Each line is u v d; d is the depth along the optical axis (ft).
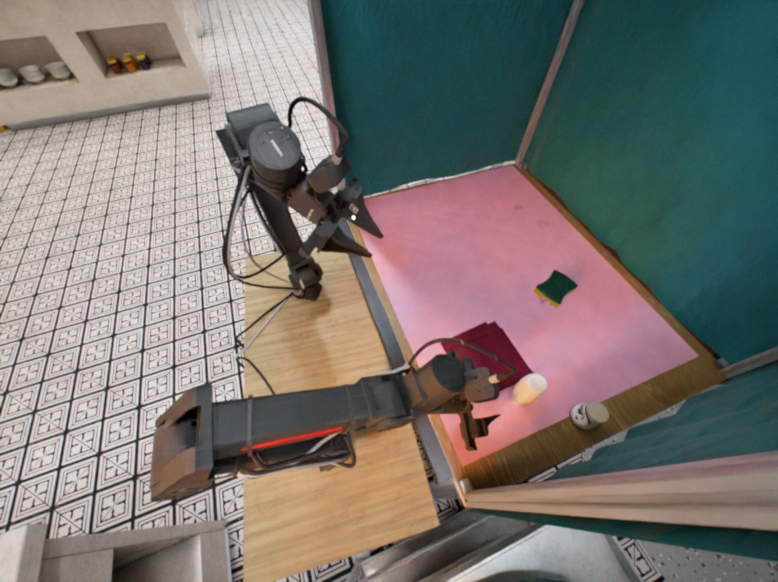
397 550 3.234
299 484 2.019
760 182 1.838
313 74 11.509
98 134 9.024
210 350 5.240
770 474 0.341
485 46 2.527
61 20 7.775
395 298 2.563
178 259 6.362
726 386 1.864
